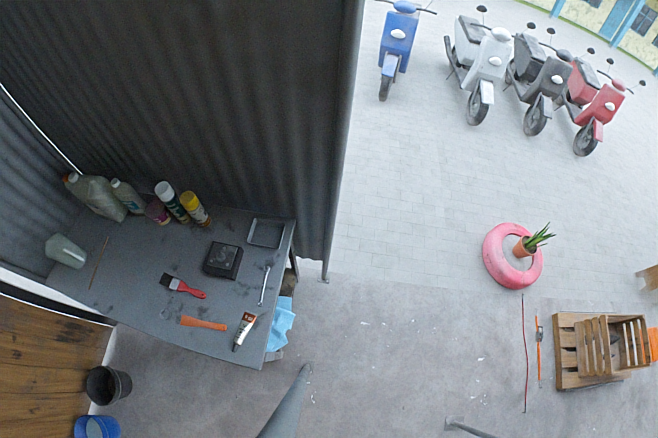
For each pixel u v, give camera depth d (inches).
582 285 67.33
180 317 35.50
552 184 90.23
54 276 37.59
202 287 37.99
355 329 65.20
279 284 38.46
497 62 82.79
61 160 41.95
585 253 73.46
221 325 34.82
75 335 47.80
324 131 28.33
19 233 34.74
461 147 99.18
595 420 43.47
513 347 59.67
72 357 46.13
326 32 18.54
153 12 17.78
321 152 31.29
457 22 110.76
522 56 104.74
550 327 61.24
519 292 68.27
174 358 60.30
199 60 22.14
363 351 62.21
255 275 39.11
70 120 32.85
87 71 23.86
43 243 40.63
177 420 51.92
